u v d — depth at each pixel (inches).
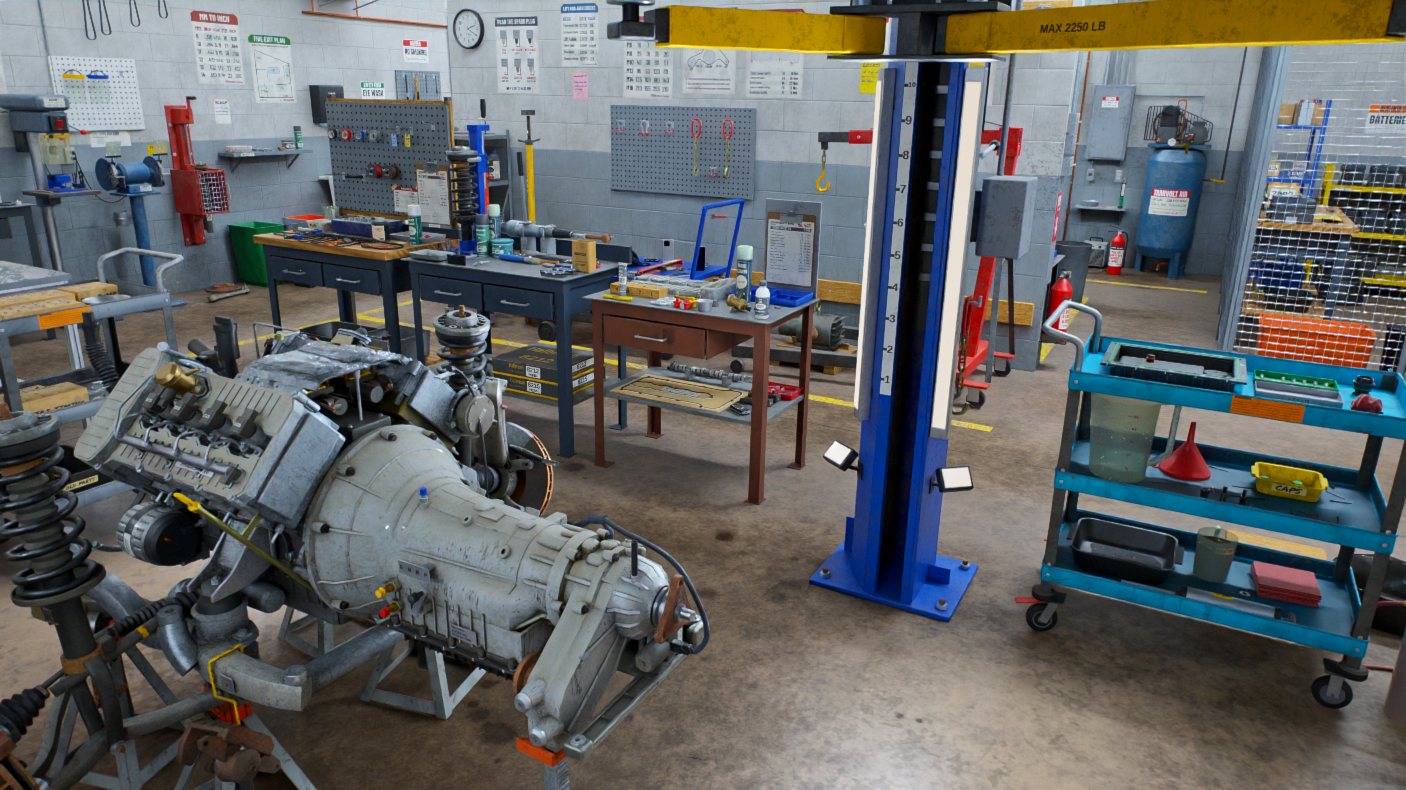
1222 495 108.13
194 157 300.45
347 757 94.17
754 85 248.40
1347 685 103.01
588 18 267.81
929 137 117.39
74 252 273.19
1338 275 239.74
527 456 117.21
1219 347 232.27
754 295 157.07
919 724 100.65
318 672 77.74
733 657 112.05
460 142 302.79
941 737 98.66
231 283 310.57
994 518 150.47
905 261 119.69
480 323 101.64
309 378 78.26
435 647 78.42
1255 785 92.51
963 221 107.26
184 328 259.24
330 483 77.37
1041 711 103.15
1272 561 120.13
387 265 182.70
